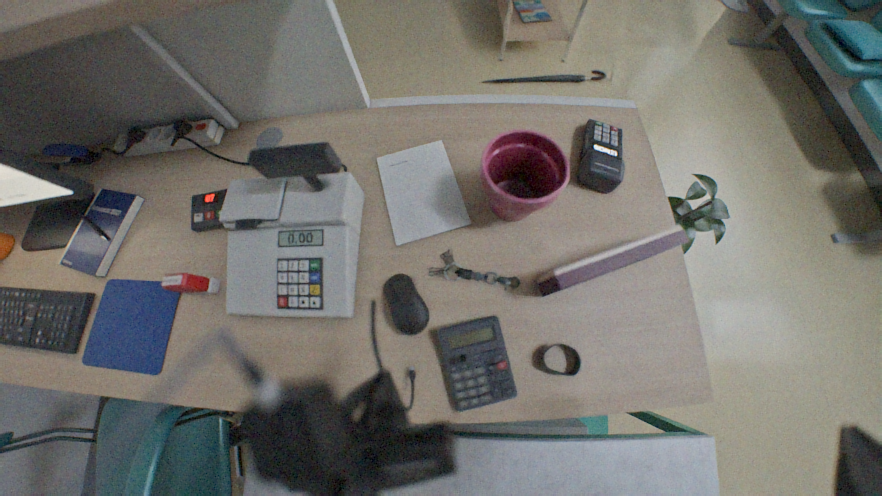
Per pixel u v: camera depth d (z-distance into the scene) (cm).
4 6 22.9
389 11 186.5
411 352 43.2
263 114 57.8
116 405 65.9
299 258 42.5
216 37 39.4
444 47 170.8
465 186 52.1
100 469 6.1
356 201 46.8
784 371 106.0
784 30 172.3
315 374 42.2
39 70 38.8
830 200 133.1
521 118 57.1
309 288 42.1
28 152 59.2
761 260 122.6
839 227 127.7
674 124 149.4
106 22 22.7
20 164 33.6
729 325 113.3
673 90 158.4
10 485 67.4
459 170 53.2
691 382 40.6
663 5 189.7
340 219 41.5
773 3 176.8
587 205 50.6
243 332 44.3
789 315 113.7
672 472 44.9
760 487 92.3
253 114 57.5
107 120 53.0
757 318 113.8
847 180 137.5
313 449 11.6
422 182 51.8
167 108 52.4
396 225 49.2
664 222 49.4
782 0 135.2
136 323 44.4
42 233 50.2
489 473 46.2
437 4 187.9
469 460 46.9
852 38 110.5
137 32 34.7
